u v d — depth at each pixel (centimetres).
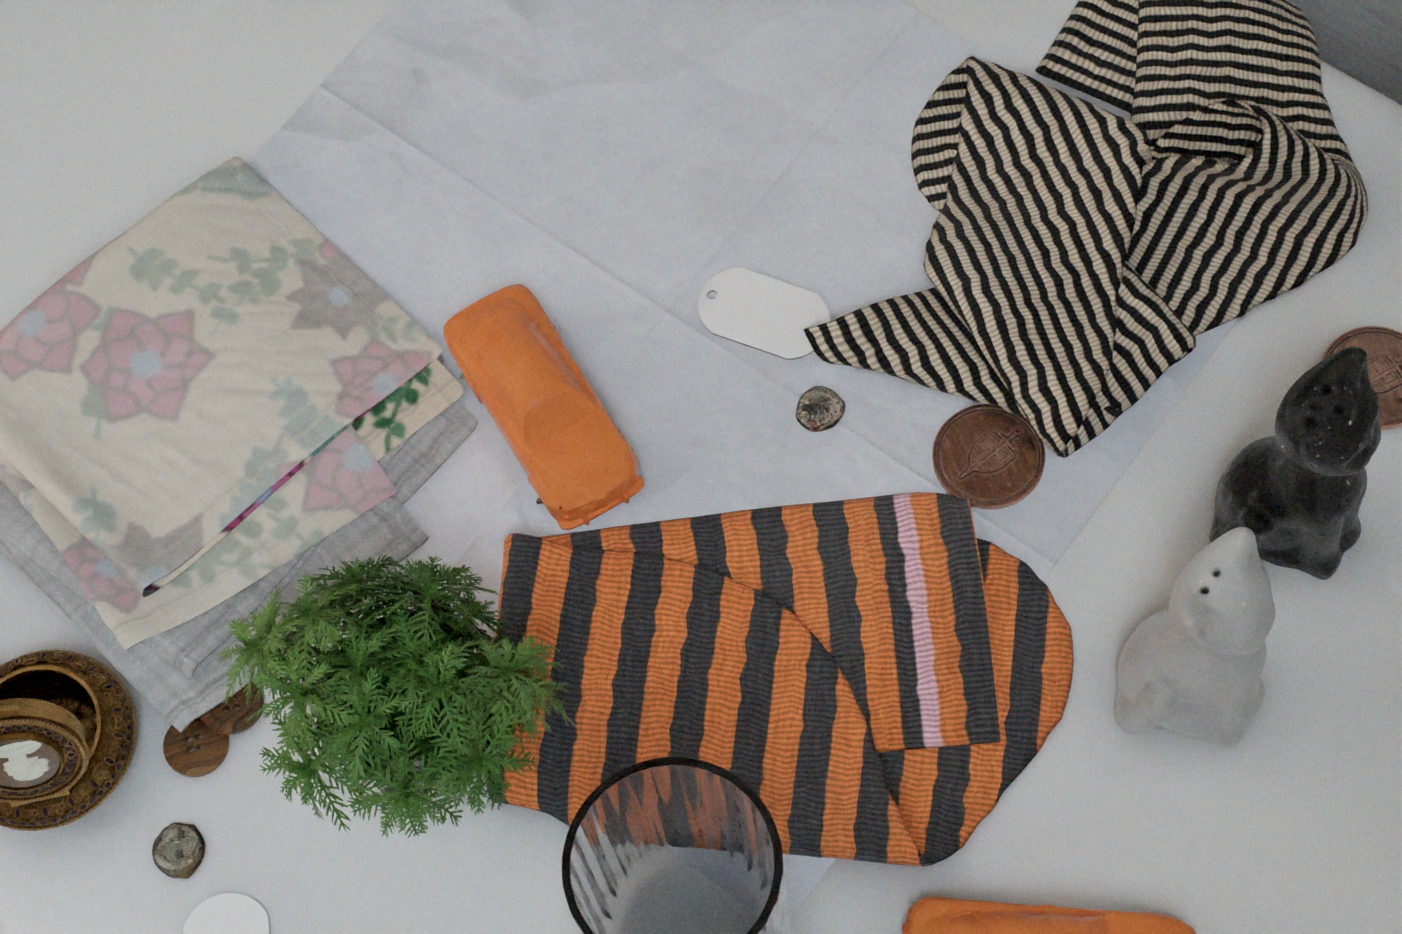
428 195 96.5
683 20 99.0
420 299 94.6
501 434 92.1
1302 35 97.0
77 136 98.7
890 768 85.5
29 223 97.2
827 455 90.9
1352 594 87.4
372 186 96.8
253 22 100.4
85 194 97.6
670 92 97.7
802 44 98.2
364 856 85.8
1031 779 85.4
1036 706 86.1
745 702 86.2
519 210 96.0
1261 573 77.3
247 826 86.6
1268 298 92.1
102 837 86.7
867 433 91.1
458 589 82.1
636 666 87.3
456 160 97.1
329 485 90.6
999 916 81.0
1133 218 92.0
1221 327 92.0
